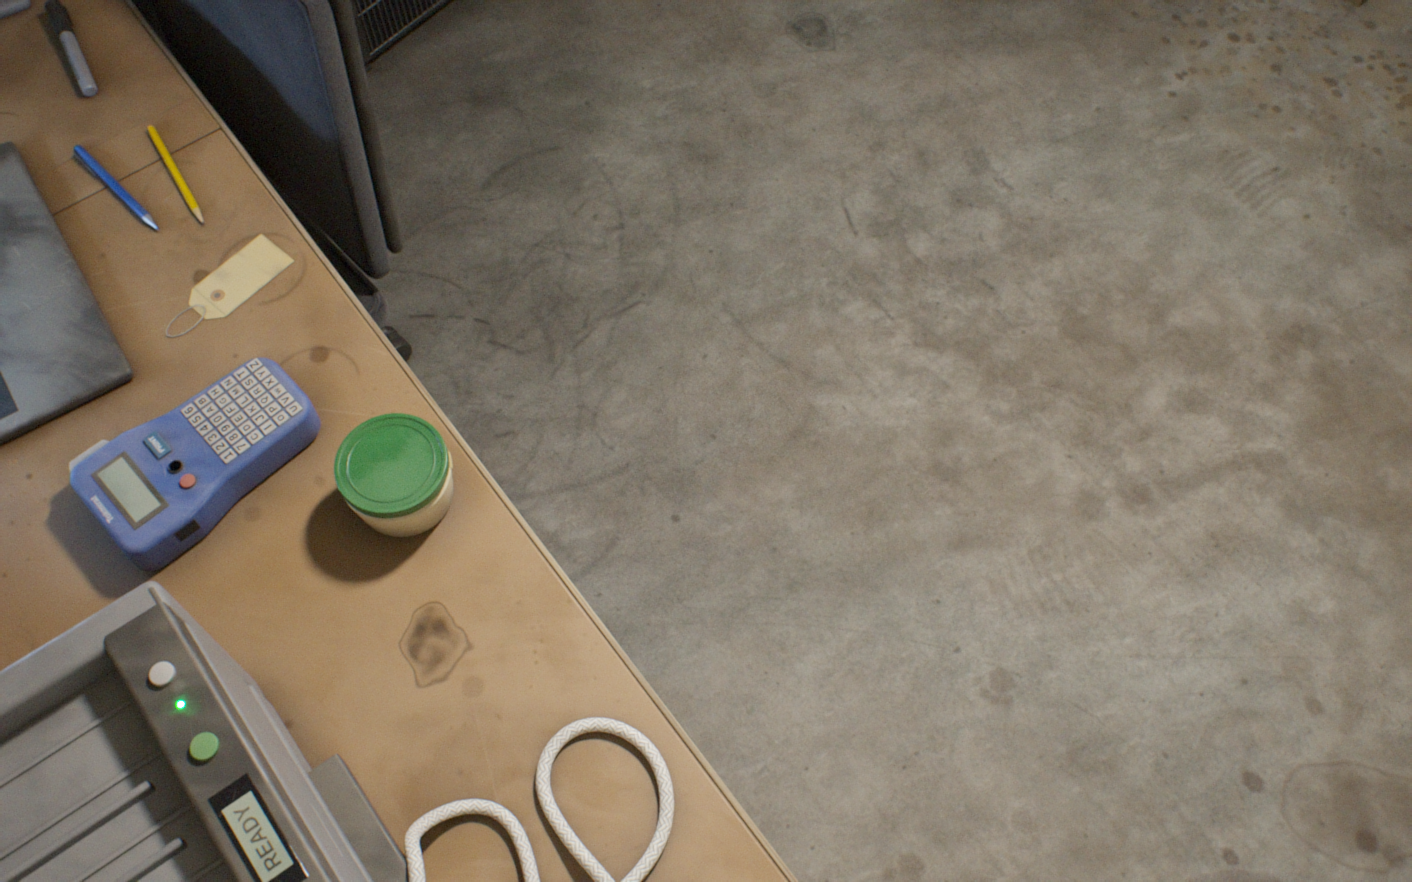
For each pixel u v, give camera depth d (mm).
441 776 1071
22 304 1265
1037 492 2011
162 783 869
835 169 2301
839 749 1828
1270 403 2083
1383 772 1812
